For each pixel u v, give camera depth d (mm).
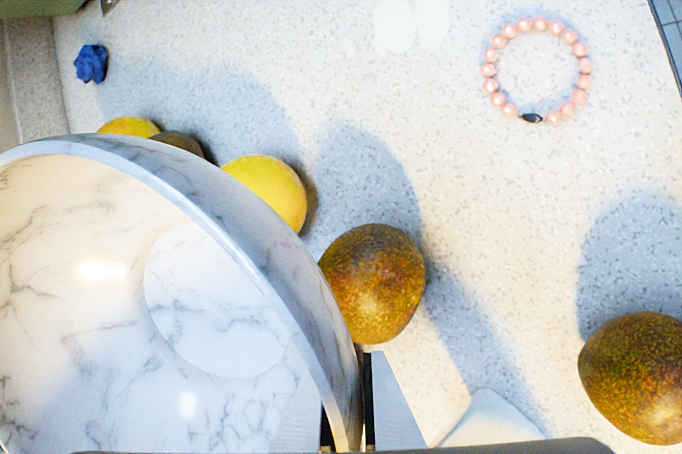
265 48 393
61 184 126
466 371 405
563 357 368
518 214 350
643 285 328
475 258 374
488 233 364
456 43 330
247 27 394
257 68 402
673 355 263
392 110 365
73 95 525
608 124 306
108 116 504
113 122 424
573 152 322
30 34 488
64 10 448
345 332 117
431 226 381
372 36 352
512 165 342
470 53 328
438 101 349
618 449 370
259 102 411
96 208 143
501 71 324
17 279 141
